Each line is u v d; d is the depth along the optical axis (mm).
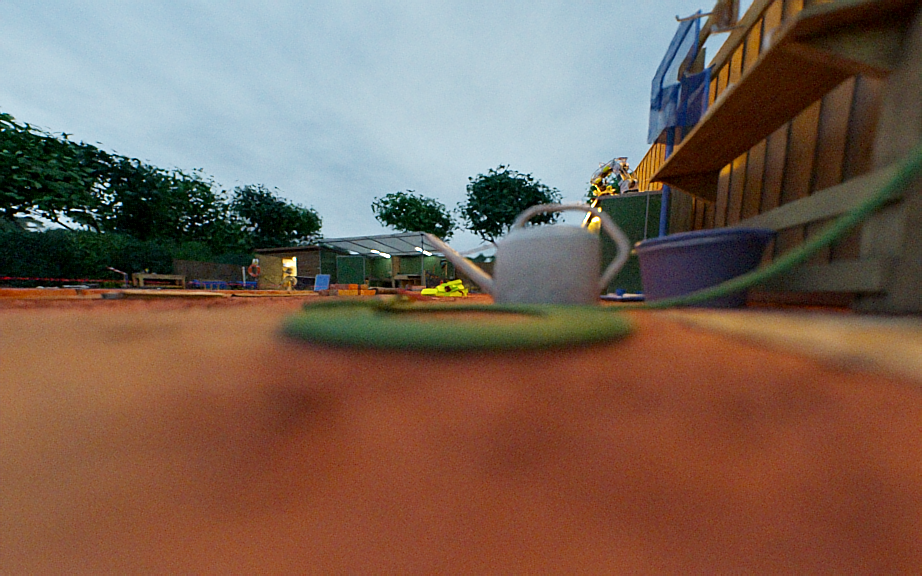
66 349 164
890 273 500
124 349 165
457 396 97
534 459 61
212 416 81
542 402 93
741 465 60
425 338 156
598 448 65
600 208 1618
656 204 1516
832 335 209
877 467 60
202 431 72
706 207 1414
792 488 53
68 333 223
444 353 164
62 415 79
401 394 98
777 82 665
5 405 85
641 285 1575
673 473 57
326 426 76
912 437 72
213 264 12067
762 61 605
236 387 105
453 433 72
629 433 73
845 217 317
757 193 1060
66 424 74
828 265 596
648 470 57
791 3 943
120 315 387
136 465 58
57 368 124
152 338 203
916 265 488
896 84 507
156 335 218
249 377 117
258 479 54
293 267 12580
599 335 181
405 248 10781
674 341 215
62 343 185
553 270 586
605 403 93
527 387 103
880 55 515
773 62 608
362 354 162
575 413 85
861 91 716
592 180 2084
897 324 290
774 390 105
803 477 57
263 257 10440
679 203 1380
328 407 88
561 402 93
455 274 11445
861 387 110
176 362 137
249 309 520
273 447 59
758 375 126
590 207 621
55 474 54
